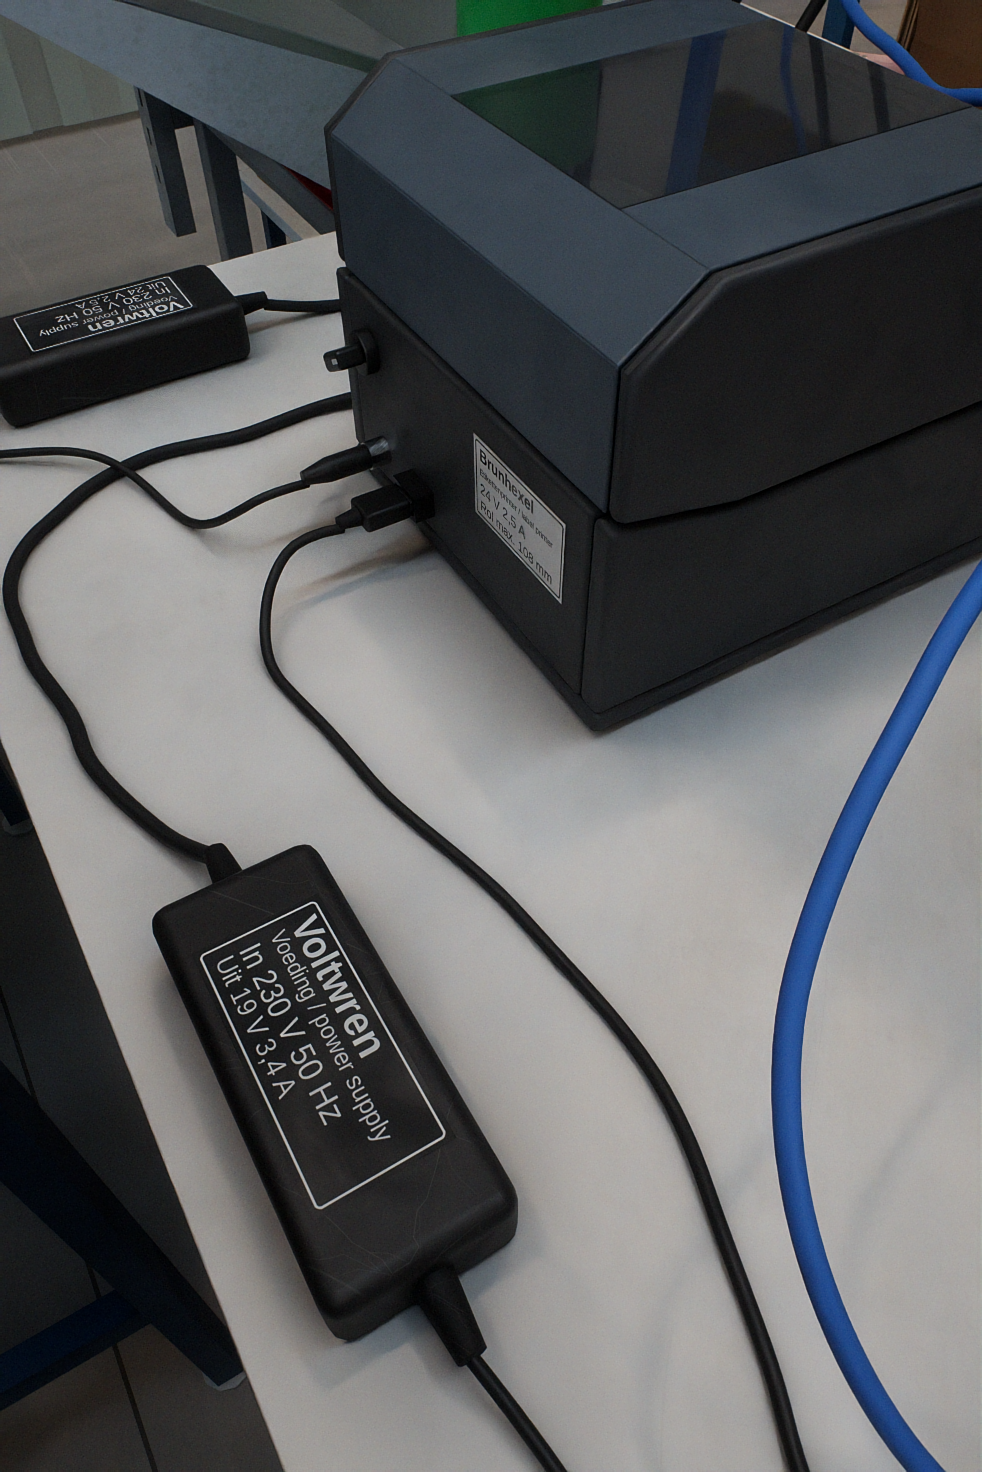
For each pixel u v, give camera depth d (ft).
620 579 1.137
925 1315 0.921
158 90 2.049
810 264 0.971
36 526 1.583
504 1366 0.901
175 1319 3.291
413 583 1.522
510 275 1.076
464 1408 0.882
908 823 1.247
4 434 1.766
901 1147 1.012
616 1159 1.008
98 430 1.770
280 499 1.647
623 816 1.259
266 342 1.936
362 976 1.015
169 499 1.651
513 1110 1.039
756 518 1.190
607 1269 0.948
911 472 1.289
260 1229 0.973
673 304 0.959
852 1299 0.930
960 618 0.698
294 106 2.193
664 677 1.312
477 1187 0.892
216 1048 0.975
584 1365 0.901
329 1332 0.919
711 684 1.391
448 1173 0.900
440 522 1.483
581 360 1.018
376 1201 0.886
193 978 1.018
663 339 0.953
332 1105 0.937
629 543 1.105
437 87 1.230
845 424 1.158
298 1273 0.949
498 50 1.297
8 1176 2.255
